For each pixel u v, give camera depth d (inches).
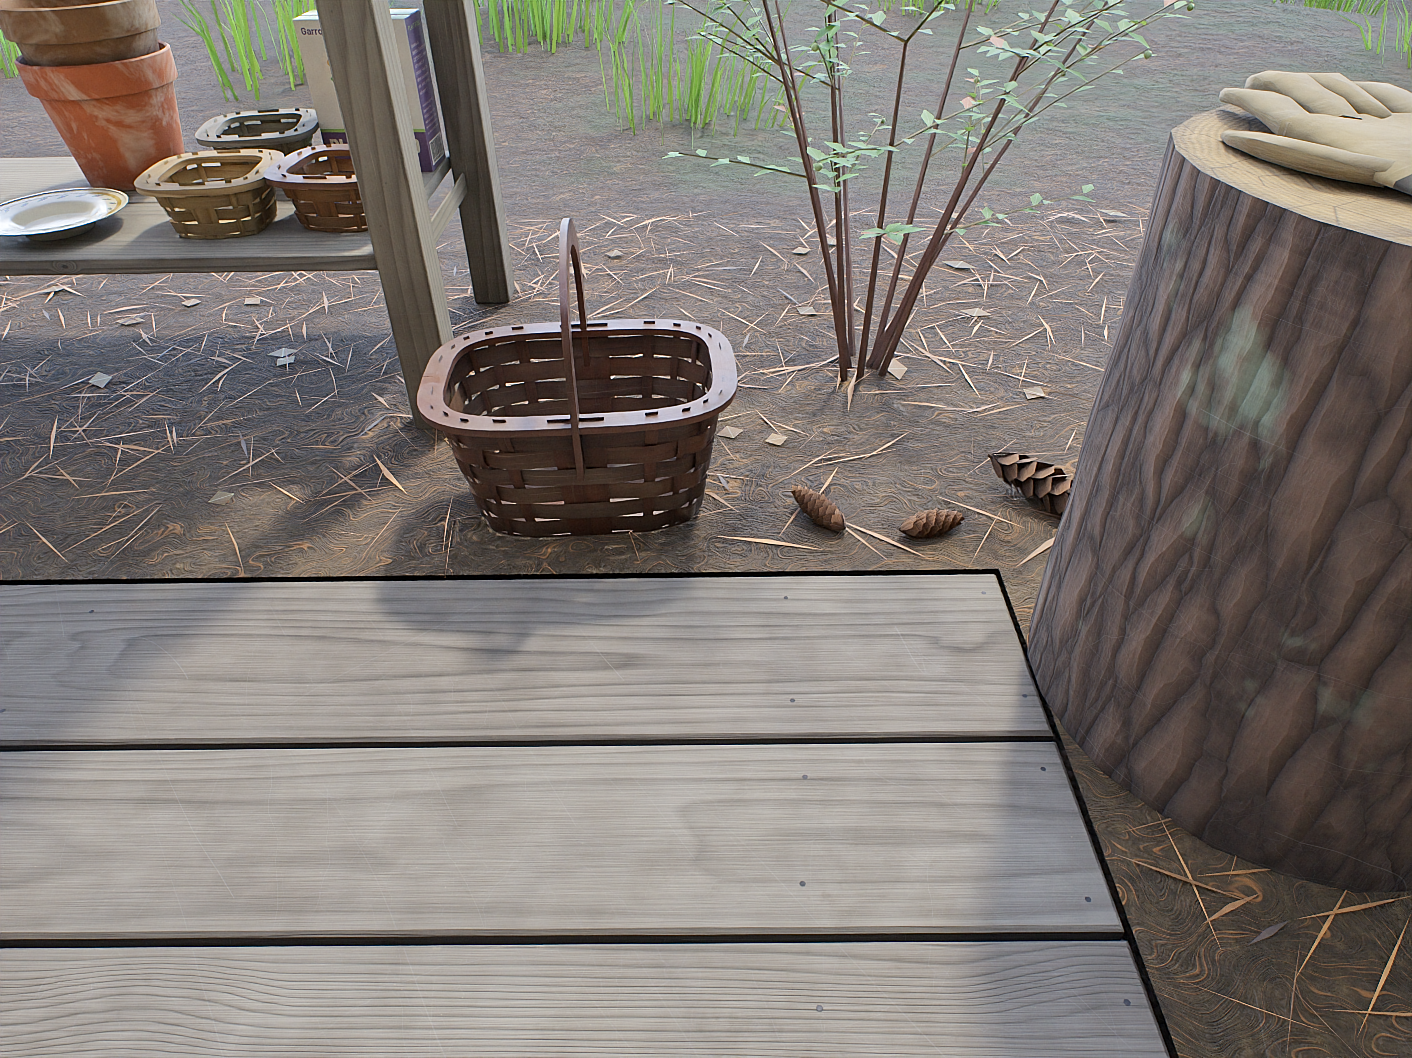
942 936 23.66
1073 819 25.96
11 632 32.55
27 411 44.40
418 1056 21.32
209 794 27.07
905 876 24.67
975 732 28.46
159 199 38.82
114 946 24.01
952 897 24.18
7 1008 22.32
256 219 39.95
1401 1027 21.42
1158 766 25.40
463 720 29.11
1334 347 18.19
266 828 26.14
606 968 22.86
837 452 40.53
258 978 22.80
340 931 23.74
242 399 44.98
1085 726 27.41
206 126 45.21
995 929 23.56
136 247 39.33
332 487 38.95
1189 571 22.50
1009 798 26.53
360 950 23.32
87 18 40.26
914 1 123.45
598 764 27.70
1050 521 36.47
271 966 23.03
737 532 36.23
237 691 30.21
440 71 46.02
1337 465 18.99
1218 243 19.90
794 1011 21.98
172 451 41.44
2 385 46.46
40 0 43.53
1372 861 23.32
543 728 28.80
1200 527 21.88
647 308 52.40
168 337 50.45
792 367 46.43
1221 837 24.80
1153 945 23.03
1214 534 21.63
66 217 41.54
